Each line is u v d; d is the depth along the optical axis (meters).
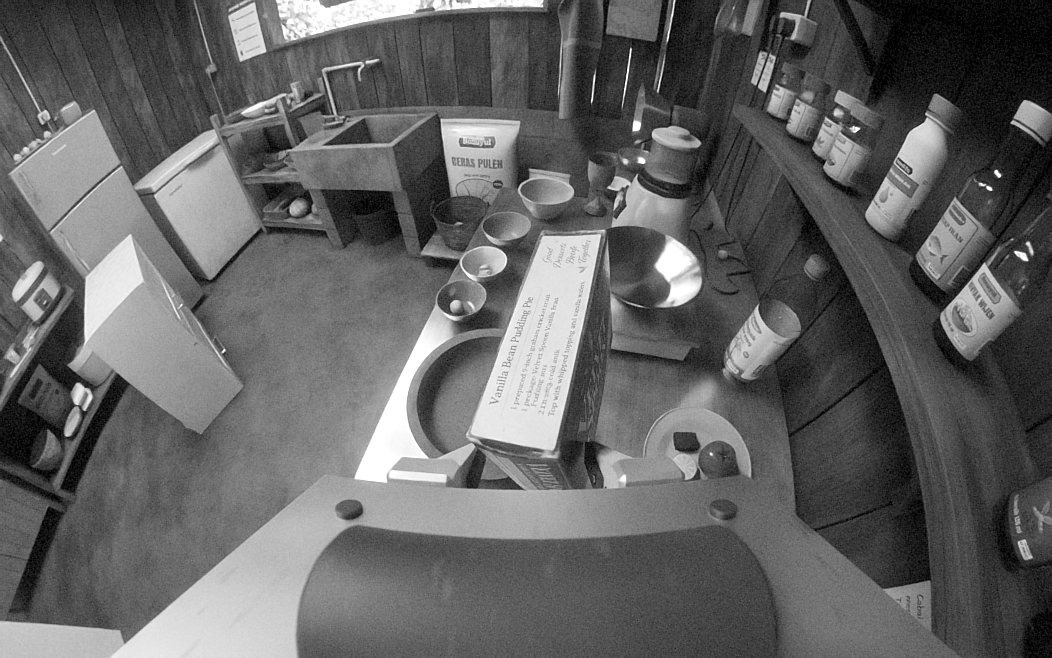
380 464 0.470
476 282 0.640
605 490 0.075
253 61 1.448
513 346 0.129
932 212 0.226
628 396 0.548
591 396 0.143
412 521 0.061
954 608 0.051
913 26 0.169
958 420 0.108
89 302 0.743
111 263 0.895
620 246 0.631
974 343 0.111
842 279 0.415
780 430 0.500
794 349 0.532
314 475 1.176
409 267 1.917
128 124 1.117
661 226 0.699
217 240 1.814
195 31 1.196
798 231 0.554
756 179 0.750
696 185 1.220
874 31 0.249
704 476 0.454
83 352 0.986
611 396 0.548
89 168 0.746
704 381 0.564
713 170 1.092
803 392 0.482
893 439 0.266
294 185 2.210
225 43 1.317
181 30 1.153
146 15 0.824
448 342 0.532
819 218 0.256
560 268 0.150
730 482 0.072
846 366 0.384
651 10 1.021
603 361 0.171
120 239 1.060
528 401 0.114
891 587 0.186
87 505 0.820
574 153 1.717
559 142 1.686
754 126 0.400
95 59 0.656
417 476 0.084
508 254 0.760
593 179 0.784
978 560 0.057
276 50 1.400
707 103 1.182
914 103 0.219
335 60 1.465
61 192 0.624
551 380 0.116
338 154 1.444
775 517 0.055
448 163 1.716
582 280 0.141
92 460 0.985
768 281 0.663
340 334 1.613
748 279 0.734
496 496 0.073
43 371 0.792
